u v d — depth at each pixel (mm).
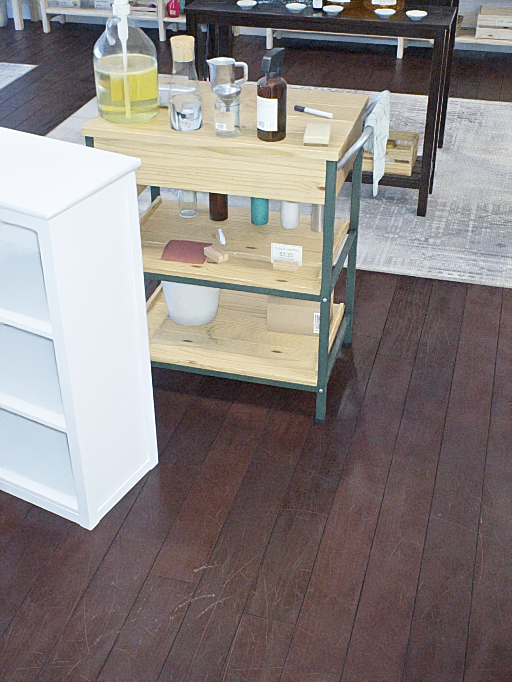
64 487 2447
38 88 5385
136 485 2524
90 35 6337
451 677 2005
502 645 2075
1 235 2463
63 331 2051
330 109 2543
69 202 1931
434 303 3326
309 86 5384
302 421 2756
